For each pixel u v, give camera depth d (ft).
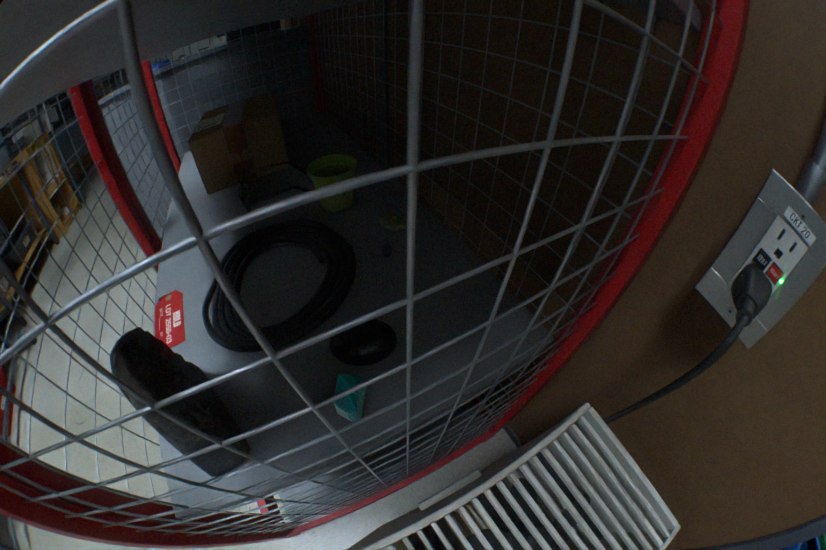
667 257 0.790
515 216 1.419
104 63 0.535
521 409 1.881
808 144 0.216
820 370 0.284
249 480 0.836
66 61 0.212
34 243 3.510
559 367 1.313
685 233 0.700
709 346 0.706
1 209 2.456
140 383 0.526
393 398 1.082
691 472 0.808
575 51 0.742
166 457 0.824
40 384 2.167
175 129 2.454
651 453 1.029
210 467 0.777
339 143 2.517
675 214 0.711
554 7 0.690
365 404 1.062
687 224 0.683
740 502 0.531
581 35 0.684
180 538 0.694
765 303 0.350
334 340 1.100
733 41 0.234
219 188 2.018
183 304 1.315
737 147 0.436
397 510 2.151
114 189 1.223
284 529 1.561
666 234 0.767
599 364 1.239
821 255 0.215
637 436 1.101
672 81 0.301
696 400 0.782
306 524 1.749
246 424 0.971
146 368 0.579
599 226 1.011
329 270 1.443
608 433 0.845
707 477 0.723
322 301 1.325
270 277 1.450
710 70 0.336
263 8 0.957
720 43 0.269
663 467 0.964
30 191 3.090
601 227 1.005
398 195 1.936
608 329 1.135
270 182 2.074
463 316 1.330
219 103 2.762
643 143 0.713
